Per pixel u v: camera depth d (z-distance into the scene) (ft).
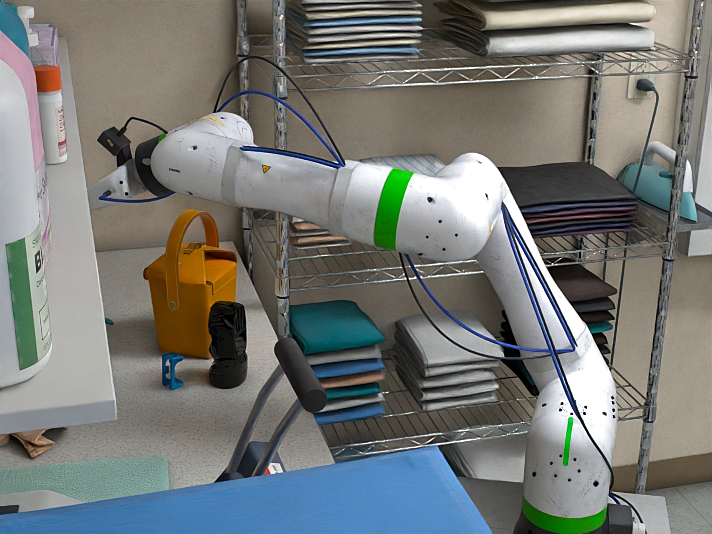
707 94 8.864
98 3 7.801
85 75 7.958
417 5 7.191
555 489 5.636
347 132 8.638
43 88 4.814
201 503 2.886
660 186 8.928
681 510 10.484
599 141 9.250
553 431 5.571
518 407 10.027
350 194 5.414
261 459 3.737
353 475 3.017
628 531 5.796
